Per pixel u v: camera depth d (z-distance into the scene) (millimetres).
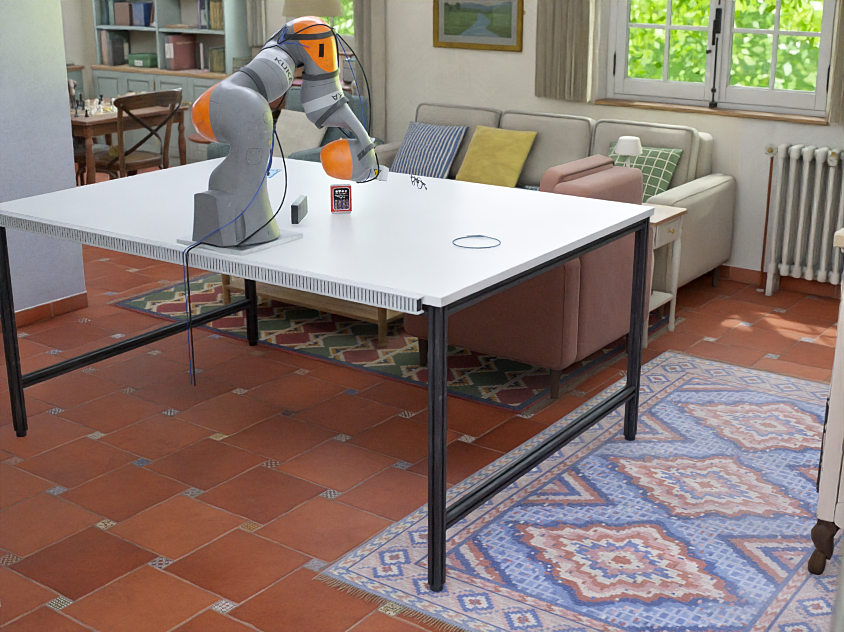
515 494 3707
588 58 6198
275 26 8789
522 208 3853
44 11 5162
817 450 4027
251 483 3793
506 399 4494
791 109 5822
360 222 3652
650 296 5024
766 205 5818
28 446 4067
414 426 4252
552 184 4380
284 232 3461
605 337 4641
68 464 3925
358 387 4631
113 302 5739
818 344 5139
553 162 6167
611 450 4033
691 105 6118
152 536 3443
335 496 3704
